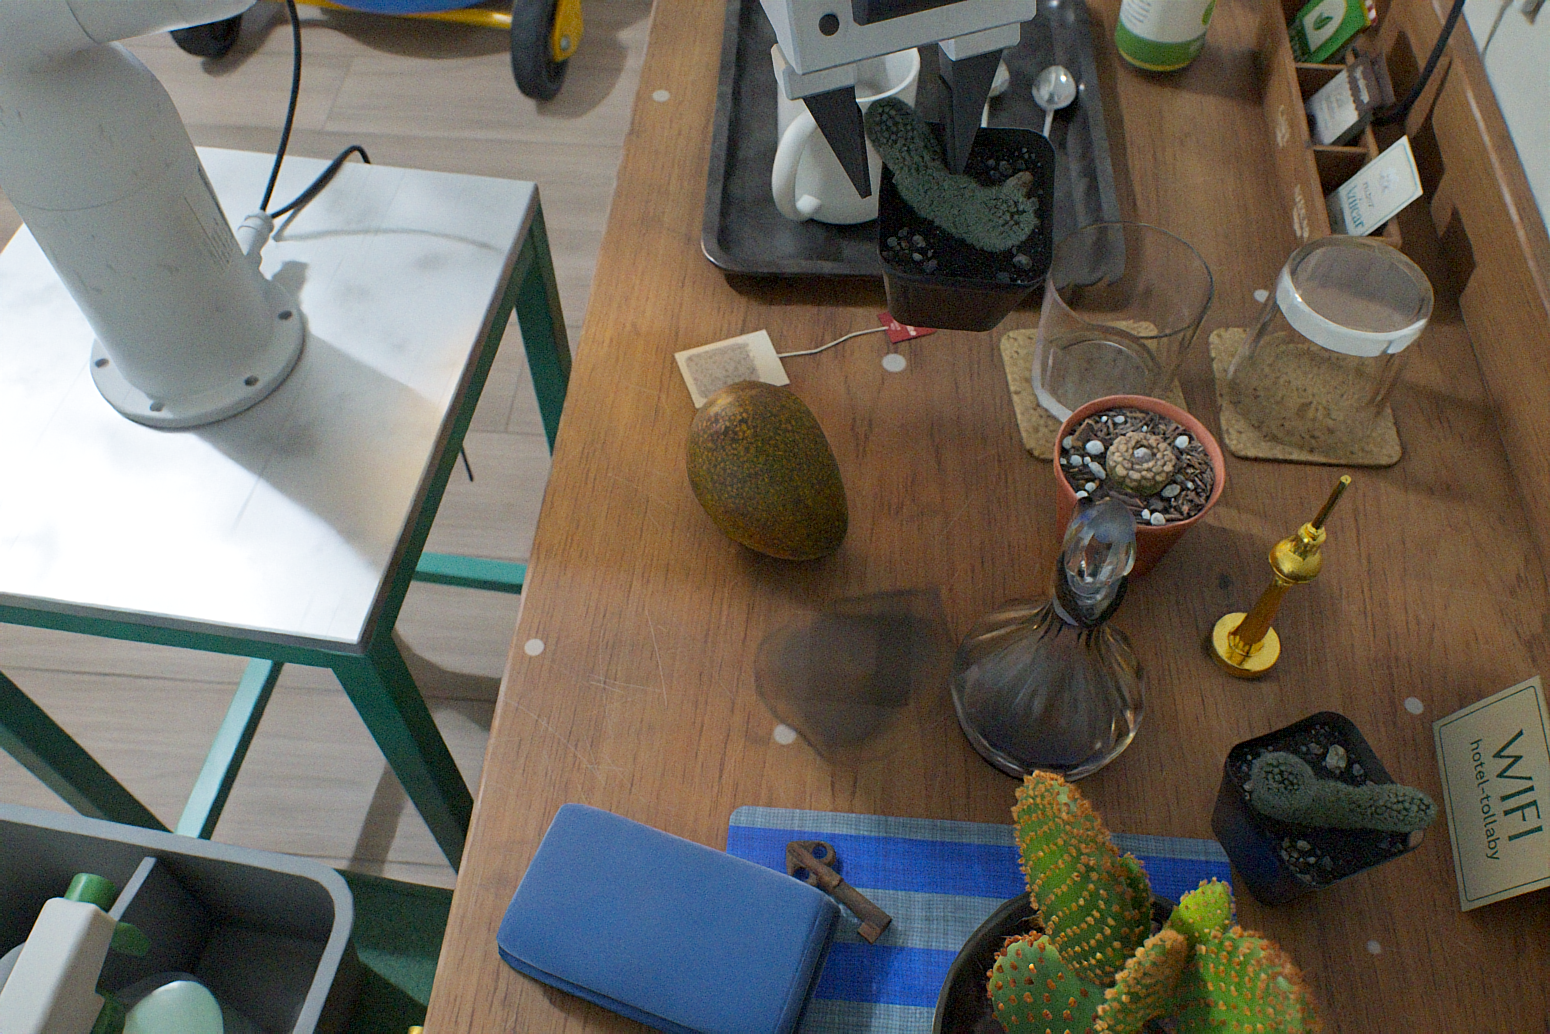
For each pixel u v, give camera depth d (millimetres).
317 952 803
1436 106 799
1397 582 644
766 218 791
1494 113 746
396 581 723
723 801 577
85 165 623
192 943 787
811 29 372
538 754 590
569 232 1885
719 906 519
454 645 1488
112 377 768
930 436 697
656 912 518
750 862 532
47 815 744
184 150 670
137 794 1383
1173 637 626
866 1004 525
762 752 591
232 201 872
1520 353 681
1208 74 879
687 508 670
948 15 378
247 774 1396
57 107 600
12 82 582
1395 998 528
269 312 788
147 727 1428
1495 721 566
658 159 828
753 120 844
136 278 683
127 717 1435
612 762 588
